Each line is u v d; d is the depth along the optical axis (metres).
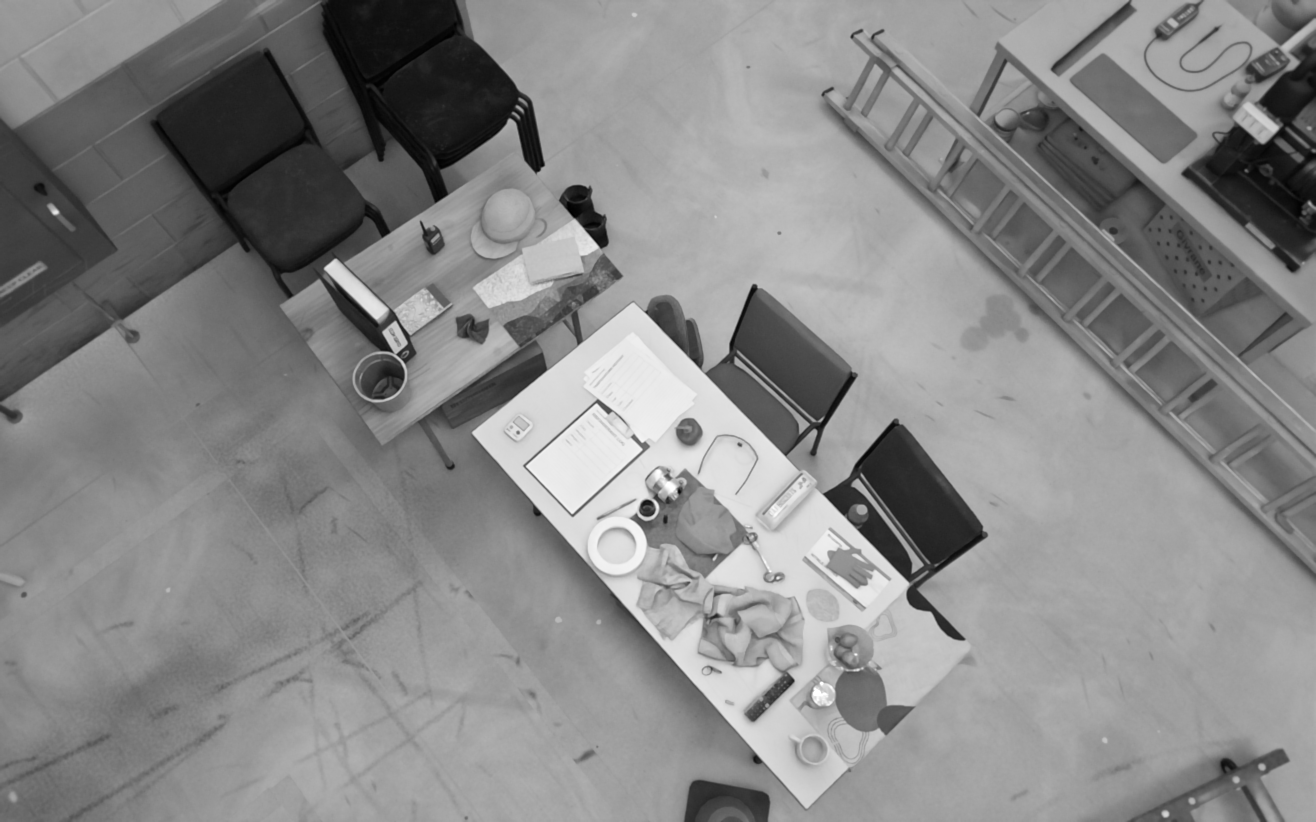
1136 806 3.789
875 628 3.252
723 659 3.221
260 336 4.326
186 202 4.073
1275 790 3.808
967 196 4.544
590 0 4.844
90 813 3.762
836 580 3.230
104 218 3.856
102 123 3.528
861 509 3.408
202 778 3.800
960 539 3.351
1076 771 3.824
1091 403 4.258
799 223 4.499
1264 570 4.053
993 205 4.265
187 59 3.560
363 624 3.971
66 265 3.554
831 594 3.281
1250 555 4.071
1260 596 4.023
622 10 4.828
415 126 3.798
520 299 3.584
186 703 3.880
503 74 3.867
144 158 3.765
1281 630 3.984
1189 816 3.656
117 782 3.794
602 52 4.758
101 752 3.825
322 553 4.053
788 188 4.551
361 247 4.453
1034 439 4.210
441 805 3.777
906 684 3.201
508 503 4.117
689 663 3.217
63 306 4.058
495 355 3.522
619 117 4.655
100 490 4.124
